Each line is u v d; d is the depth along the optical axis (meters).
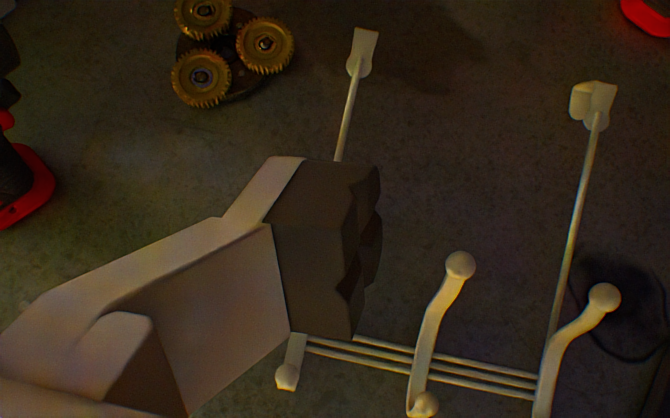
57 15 0.500
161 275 0.058
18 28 0.496
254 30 0.478
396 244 0.471
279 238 0.067
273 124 0.488
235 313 0.067
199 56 0.468
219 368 0.068
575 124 0.499
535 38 0.514
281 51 0.475
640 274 0.474
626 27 0.521
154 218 0.467
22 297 0.450
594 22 0.520
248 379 0.444
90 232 0.462
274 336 0.073
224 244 0.062
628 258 0.476
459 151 0.490
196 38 0.481
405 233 0.473
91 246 0.460
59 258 0.457
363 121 0.491
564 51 0.513
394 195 0.479
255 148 0.483
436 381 0.450
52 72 0.489
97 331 0.052
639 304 0.468
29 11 0.499
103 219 0.465
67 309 0.054
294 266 0.069
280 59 0.469
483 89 0.502
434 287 0.465
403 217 0.476
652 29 0.508
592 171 0.491
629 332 0.464
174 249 0.062
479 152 0.490
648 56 0.515
